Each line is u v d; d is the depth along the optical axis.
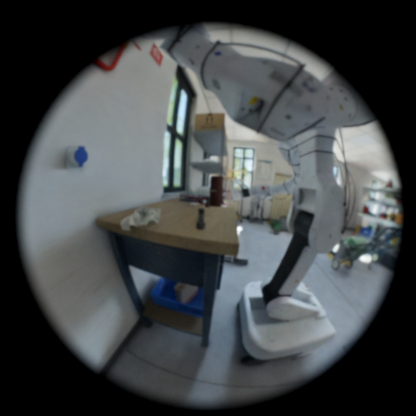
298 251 0.404
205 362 0.446
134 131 0.515
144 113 0.537
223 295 1.050
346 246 1.138
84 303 0.289
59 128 0.162
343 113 0.088
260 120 0.181
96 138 0.320
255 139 3.217
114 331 0.402
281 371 0.322
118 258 0.469
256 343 0.359
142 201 0.708
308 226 0.363
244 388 0.267
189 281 0.463
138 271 0.693
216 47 0.084
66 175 0.241
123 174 0.522
